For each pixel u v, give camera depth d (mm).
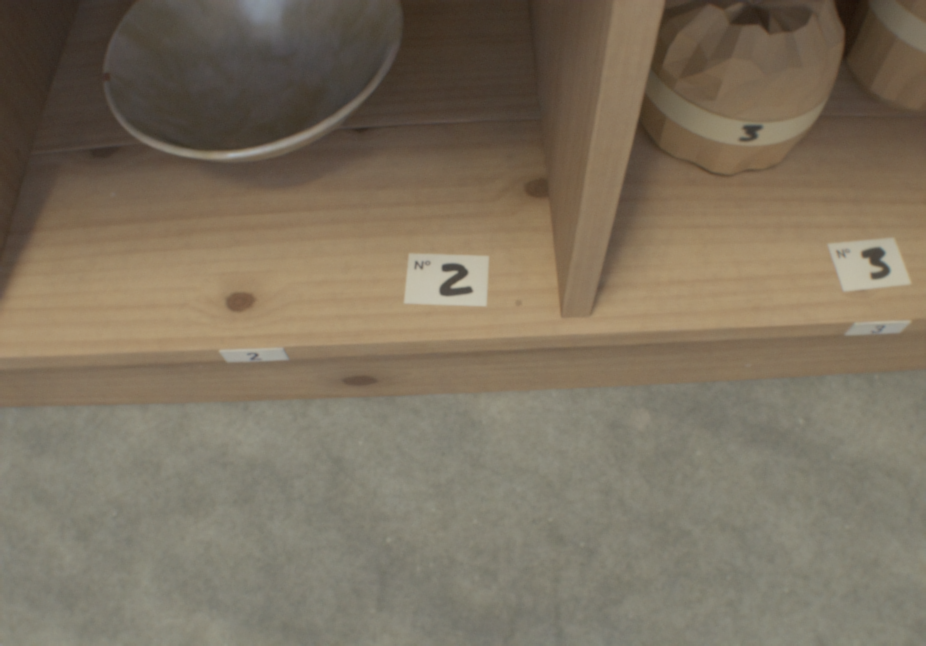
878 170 514
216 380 563
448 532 557
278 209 511
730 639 518
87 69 576
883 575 531
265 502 570
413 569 547
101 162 535
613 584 538
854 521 549
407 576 545
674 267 485
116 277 493
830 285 477
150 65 510
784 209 502
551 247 493
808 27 421
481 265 488
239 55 551
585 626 526
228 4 541
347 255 495
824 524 550
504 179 516
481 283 483
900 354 566
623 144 323
